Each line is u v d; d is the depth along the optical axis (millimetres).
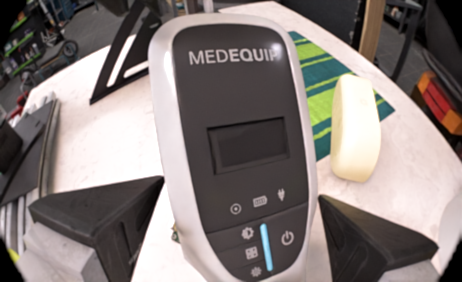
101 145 306
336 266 66
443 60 352
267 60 82
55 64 2189
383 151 265
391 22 2379
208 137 77
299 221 86
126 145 302
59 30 1856
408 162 250
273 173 82
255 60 80
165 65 71
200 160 74
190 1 1629
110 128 325
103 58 483
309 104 324
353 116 207
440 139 266
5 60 2099
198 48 73
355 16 651
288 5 1008
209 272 77
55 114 353
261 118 81
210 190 75
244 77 79
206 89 74
